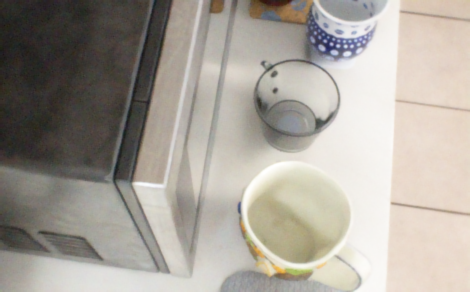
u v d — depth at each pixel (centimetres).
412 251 153.7
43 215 43.1
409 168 162.9
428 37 179.7
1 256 60.8
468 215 157.8
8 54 36.6
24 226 47.4
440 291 149.8
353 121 67.3
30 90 35.6
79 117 35.0
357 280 50.8
